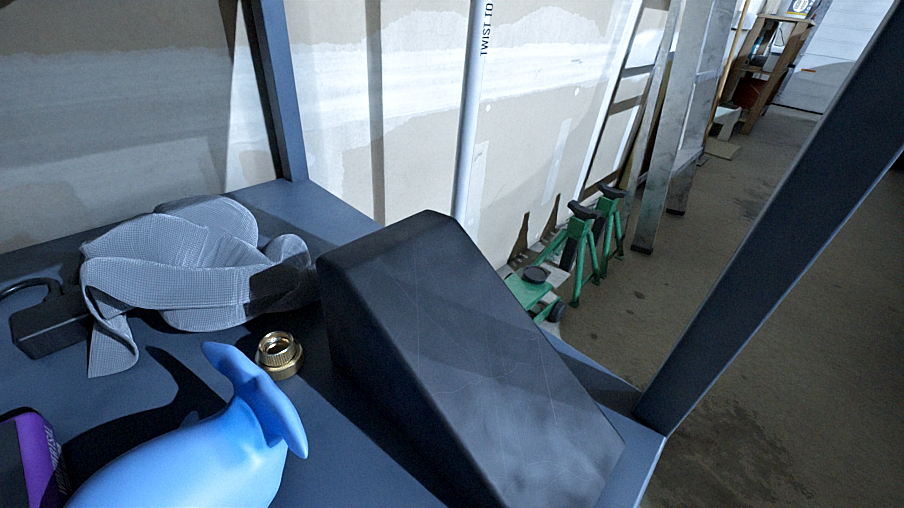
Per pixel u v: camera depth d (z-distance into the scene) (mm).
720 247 1421
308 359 260
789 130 3175
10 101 294
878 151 127
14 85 292
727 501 669
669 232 1484
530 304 890
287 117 435
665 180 1196
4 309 271
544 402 205
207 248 270
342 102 518
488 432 182
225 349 176
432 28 575
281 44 395
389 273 200
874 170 129
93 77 324
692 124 1420
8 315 267
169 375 240
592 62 1031
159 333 267
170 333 268
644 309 1087
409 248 214
